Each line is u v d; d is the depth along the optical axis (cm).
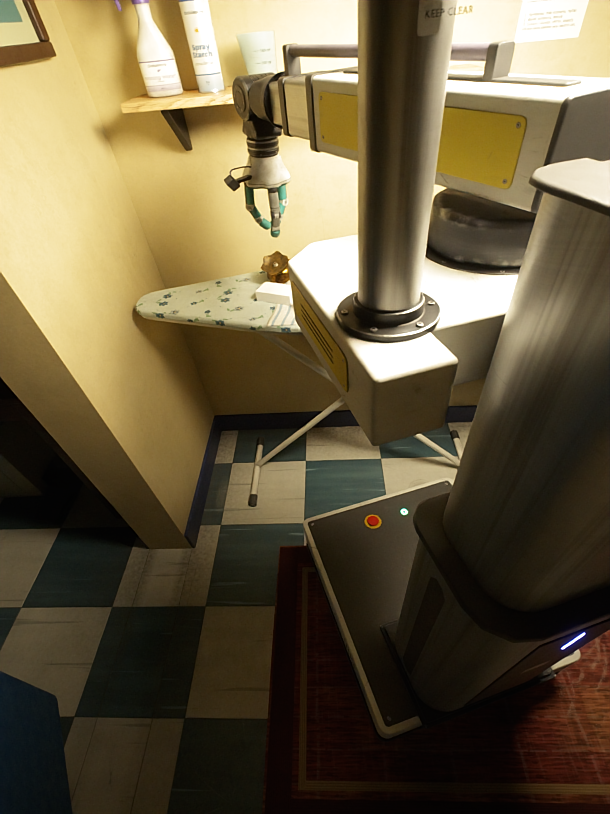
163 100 88.7
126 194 115.5
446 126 40.8
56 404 94.5
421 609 67.1
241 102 73.7
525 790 98.3
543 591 42.7
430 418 37.4
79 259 92.2
